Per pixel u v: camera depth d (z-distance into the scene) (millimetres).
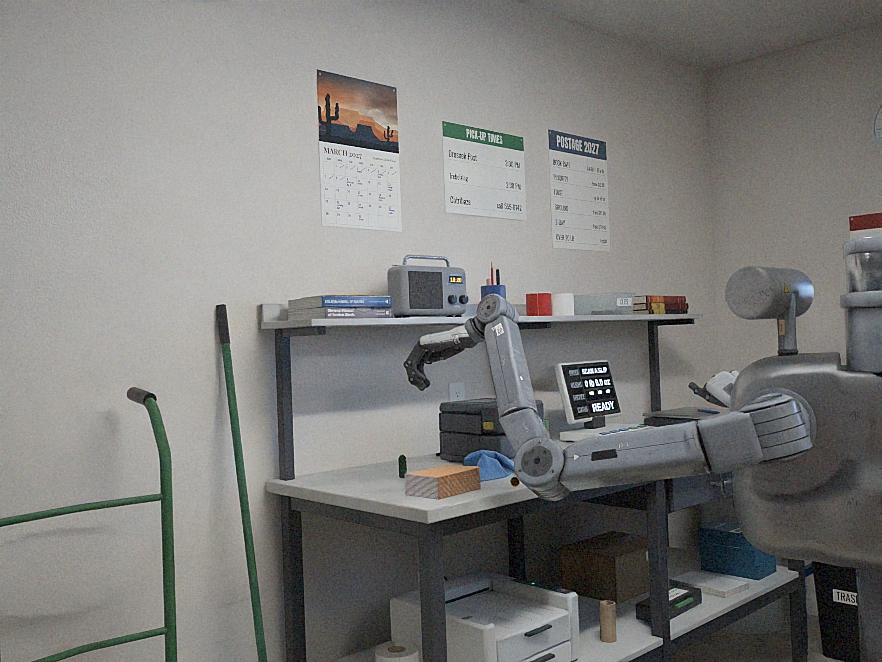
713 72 3918
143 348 2046
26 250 1872
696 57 3739
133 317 2032
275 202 2316
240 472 2112
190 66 2159
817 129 3576
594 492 2232
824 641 3148
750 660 3147
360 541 2470
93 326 1966
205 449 2147
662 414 3049
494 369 1968
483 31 2913
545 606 2272
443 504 1831
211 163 2189
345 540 2434
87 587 1934
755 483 1741
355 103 2515
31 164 1886
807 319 3620
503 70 2976
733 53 3704
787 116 3669
